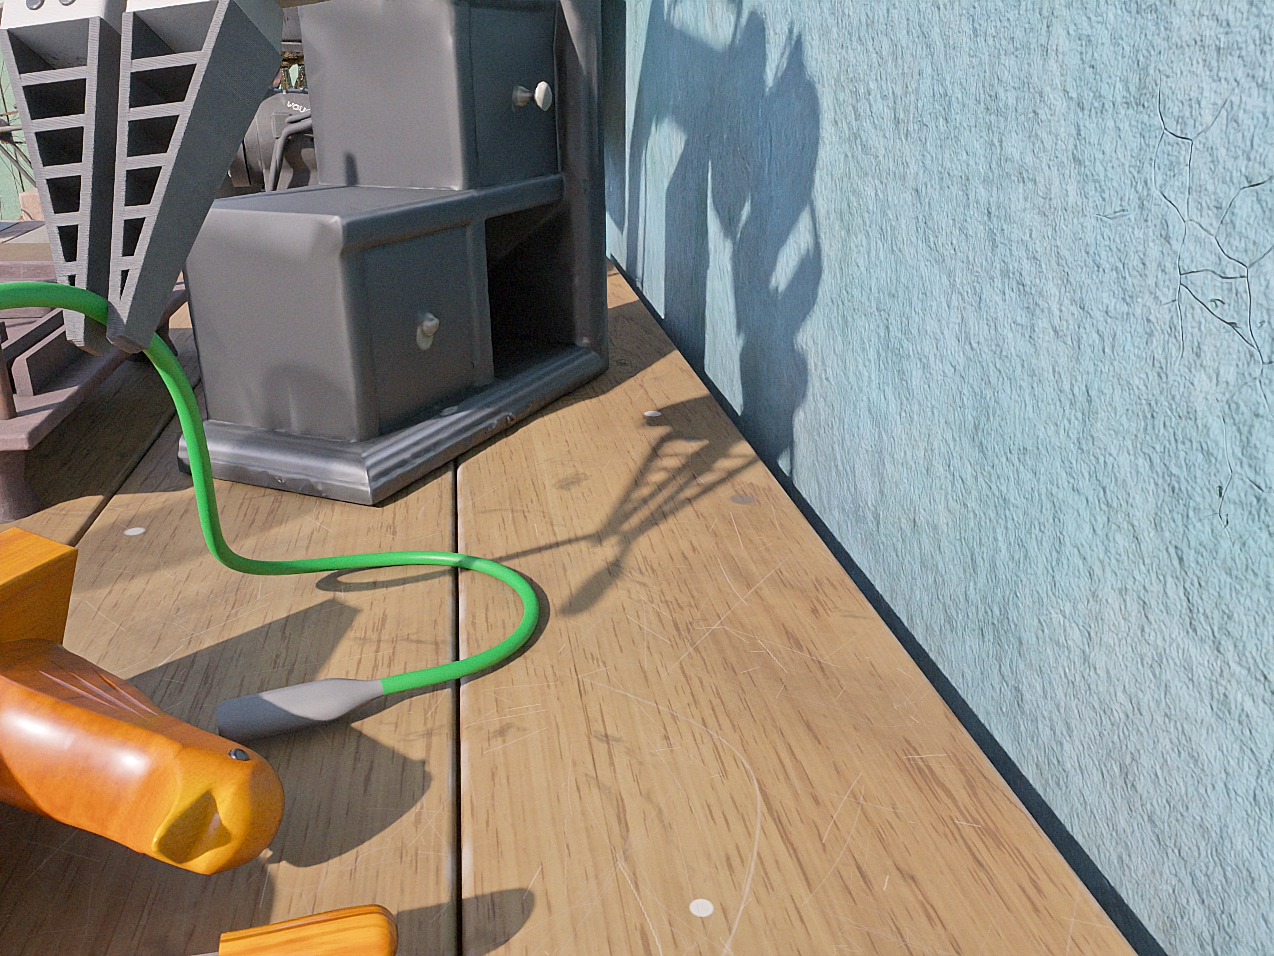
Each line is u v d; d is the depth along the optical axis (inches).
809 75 18.96
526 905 9.55
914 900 9.65
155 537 16.63
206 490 11.71
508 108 21.18
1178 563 9.73
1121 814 10.86
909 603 15.83
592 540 16.63
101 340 9.47
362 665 13.22
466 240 20.45
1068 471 11.40
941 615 14.75
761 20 21.71
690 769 11.35
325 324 17.69
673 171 31.47
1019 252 12.15
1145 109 9.85
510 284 24.81
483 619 14.30
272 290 17.89
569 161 23.16
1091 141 10.69
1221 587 9.20
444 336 20.23
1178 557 9.73
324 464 17.82
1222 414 9.07
